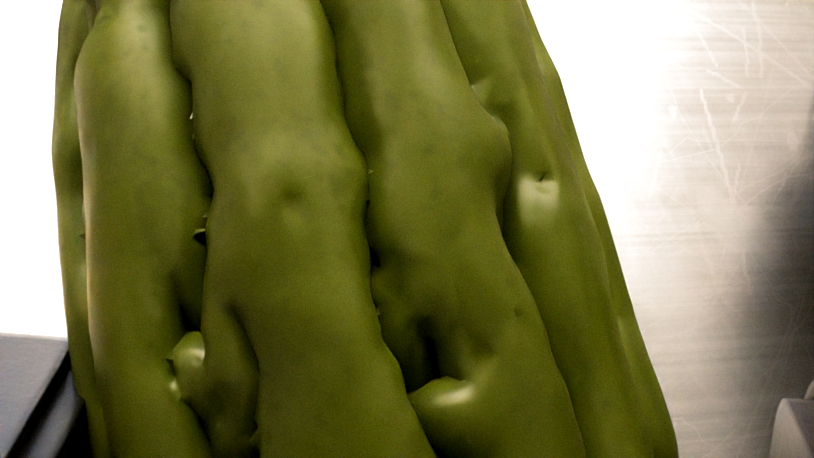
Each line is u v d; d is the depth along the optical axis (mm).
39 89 337
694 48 382
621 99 374
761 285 375
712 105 380
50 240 332
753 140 382
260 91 87
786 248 379
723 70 383
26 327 327
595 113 372
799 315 376
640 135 374
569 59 372
